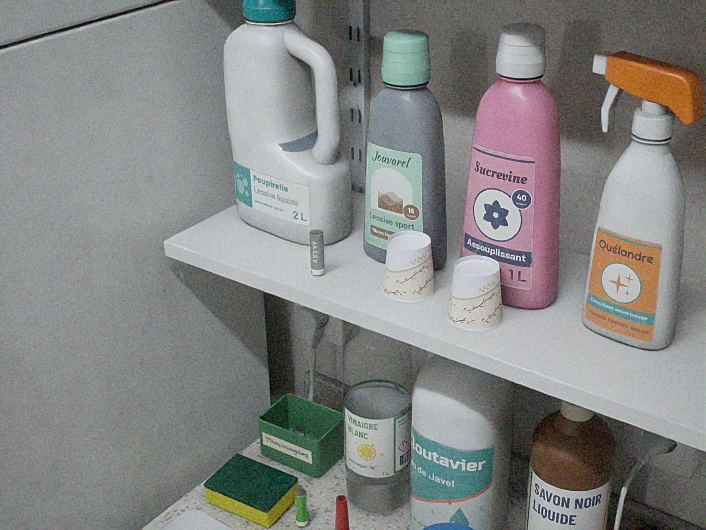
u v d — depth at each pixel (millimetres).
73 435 1156
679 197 875
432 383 1098
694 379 896
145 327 1205
